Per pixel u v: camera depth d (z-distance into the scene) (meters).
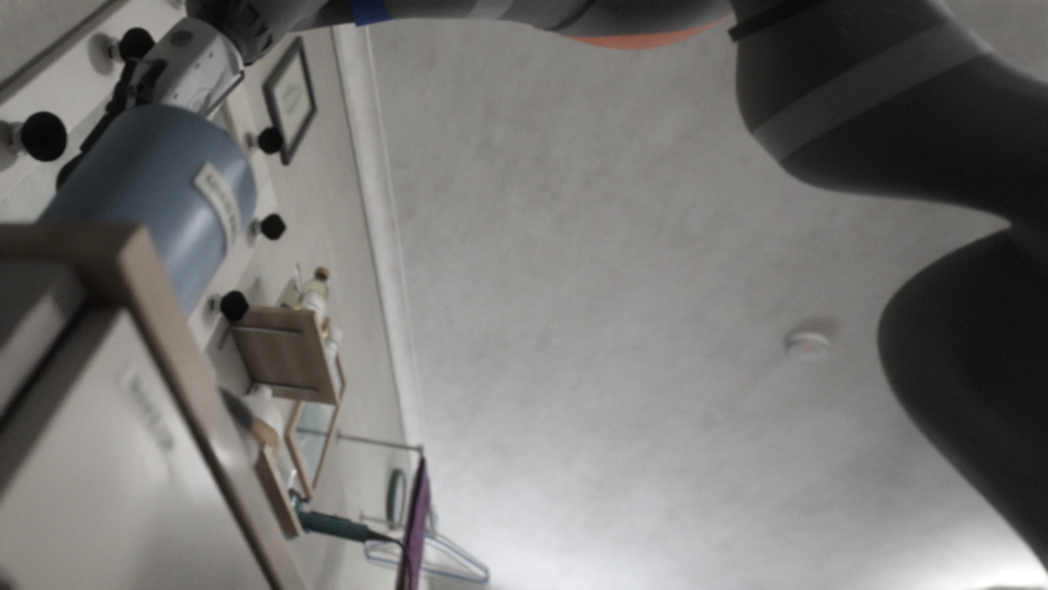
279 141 1.313
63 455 0.218
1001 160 0.450
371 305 2.511
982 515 2.366
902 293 0.525
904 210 1.795
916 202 1.773
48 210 0.336
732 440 2.562
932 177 0.477
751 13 0.539
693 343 2.328
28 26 0.817
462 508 3.640
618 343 2.454
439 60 1.993
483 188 2.231
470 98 2.036
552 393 2.764
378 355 2.645
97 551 0.237
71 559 0.223
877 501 2.498
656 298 2.261
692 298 2.208
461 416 3.099
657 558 3.259
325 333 1.407
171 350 0.275
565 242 2.250
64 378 0.228
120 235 0.251
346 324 2.193
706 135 1.847
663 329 2.336
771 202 1.904
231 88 0.607
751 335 2.219
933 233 1.809
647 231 2.107
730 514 2.847
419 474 2.066
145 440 0.264
